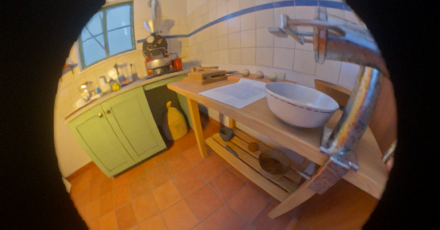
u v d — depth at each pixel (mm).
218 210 672
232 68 953
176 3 818
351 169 94
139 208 592
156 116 1433
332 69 381
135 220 490
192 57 1368
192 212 649
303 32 110
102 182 676
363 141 134
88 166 743
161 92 1351
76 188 416
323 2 193
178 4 844
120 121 675
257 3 461
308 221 380
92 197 469
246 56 785
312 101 230
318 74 461
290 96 269
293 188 587
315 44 88
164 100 1431
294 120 163
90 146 487
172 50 1184
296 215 551
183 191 800
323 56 94
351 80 314
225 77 624
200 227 552
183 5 892
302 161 770
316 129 193
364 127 79
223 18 721
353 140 96
